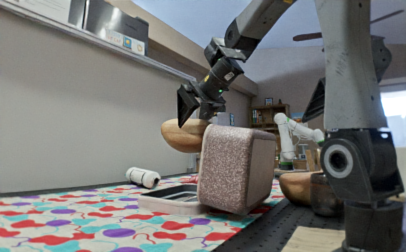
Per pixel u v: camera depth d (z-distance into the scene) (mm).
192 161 1397
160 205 529
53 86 803
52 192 697
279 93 5100
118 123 1015
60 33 845
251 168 462
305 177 556
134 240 356
